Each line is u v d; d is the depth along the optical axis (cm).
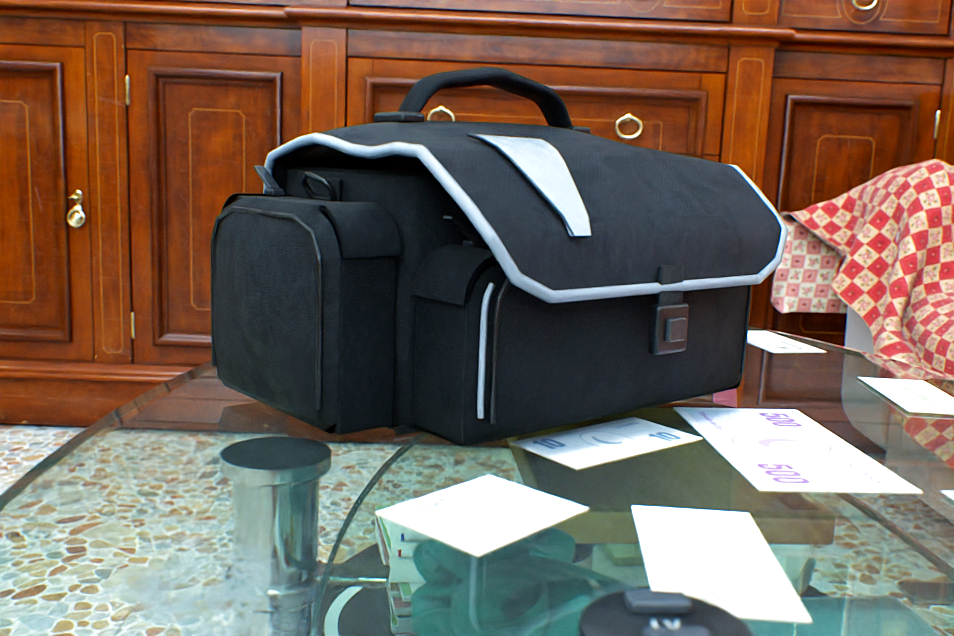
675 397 61.5
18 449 182.8
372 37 183.3
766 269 62.6
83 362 197.8
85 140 190.2
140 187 191.9
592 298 51.1
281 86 188.1
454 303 49.6
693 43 184.2
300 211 52.0
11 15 185.1
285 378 52.9
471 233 52.2
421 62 184.2
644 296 56.3
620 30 181.4
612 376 55.7
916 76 190.5
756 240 61.9
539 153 54.5
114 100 188.5
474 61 184.4
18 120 189.9
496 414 50.8
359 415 52.4
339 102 184.9
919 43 186.1
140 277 195.0
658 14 183.3
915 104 190.2
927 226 155.5
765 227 63.0
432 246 53.3
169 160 191.7
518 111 186.6
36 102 189.3
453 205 53.7
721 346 63.0
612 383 55.9
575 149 58.2
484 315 49.1
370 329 52.0
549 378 52.3
